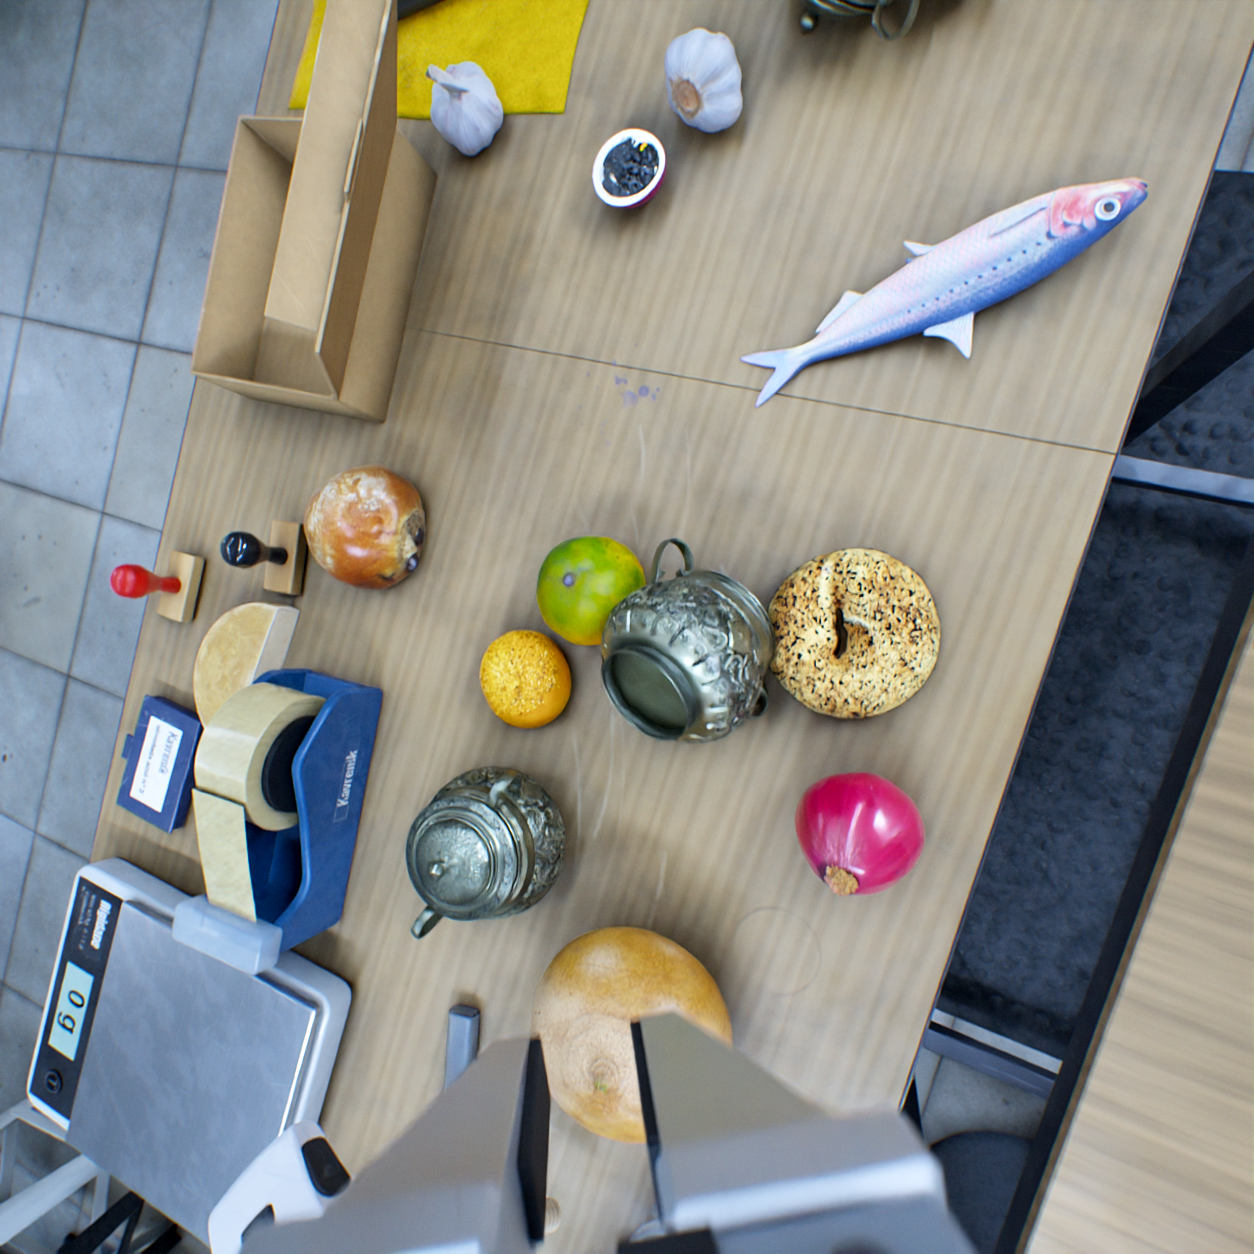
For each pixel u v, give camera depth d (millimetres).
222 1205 376
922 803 500
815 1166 82
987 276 462
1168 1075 448
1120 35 464
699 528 549
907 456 503
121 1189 1945
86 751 1990
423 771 623
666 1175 85
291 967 632
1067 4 473
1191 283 1198
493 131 589
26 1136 2060
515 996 595
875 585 473
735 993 539
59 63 2030
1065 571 473
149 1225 1914
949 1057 1184
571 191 582
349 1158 646
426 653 623
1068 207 440
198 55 1872
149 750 698
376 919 638
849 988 514
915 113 502
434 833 501
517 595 596
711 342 546
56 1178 1633
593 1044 463
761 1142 87
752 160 537
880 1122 87
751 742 536
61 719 2021
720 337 544
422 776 624
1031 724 1271
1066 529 473
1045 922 1263
